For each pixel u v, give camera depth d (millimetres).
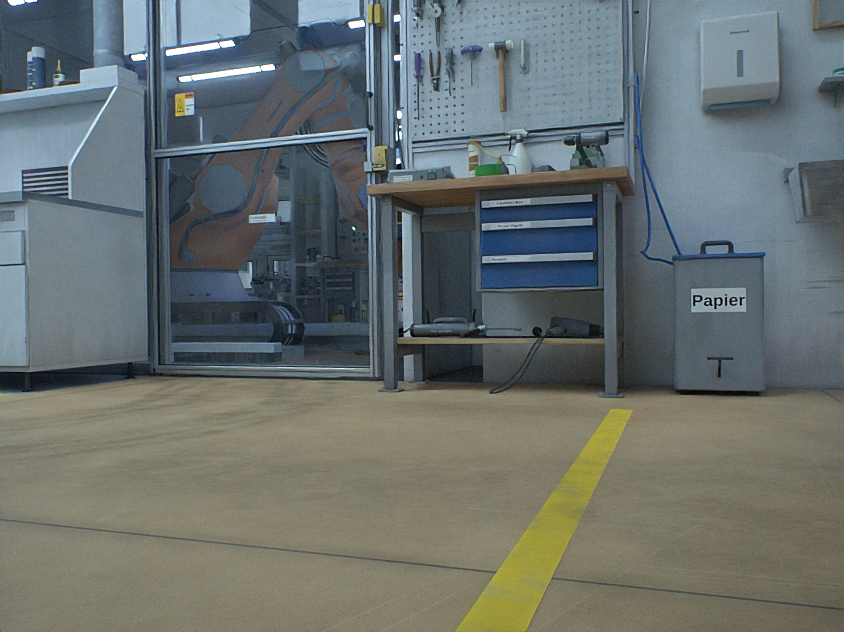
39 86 4053
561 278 2914
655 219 3253
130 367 3959
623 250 3299
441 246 4025
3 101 4079
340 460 1695
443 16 3454
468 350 4511
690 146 3203
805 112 3056
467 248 4513
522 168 3264
